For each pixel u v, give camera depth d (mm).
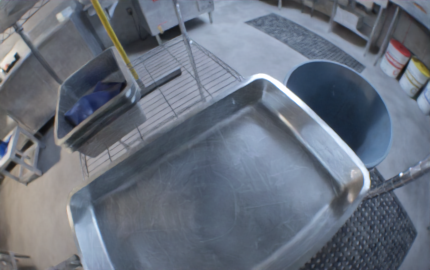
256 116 380
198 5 1704
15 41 1053
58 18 1235
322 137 279
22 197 1154
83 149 395
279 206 276
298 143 330
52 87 1320
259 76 355
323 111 857
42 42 938
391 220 600
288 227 253
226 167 332
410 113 927
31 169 1122
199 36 1924
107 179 309
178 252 260
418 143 770
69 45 1186
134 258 258
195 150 362
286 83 589
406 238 469
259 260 232
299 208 266
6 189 1254
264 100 390
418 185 617
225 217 283
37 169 1211
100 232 289
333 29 1729
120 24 1921
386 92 1106
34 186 1209
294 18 1938
